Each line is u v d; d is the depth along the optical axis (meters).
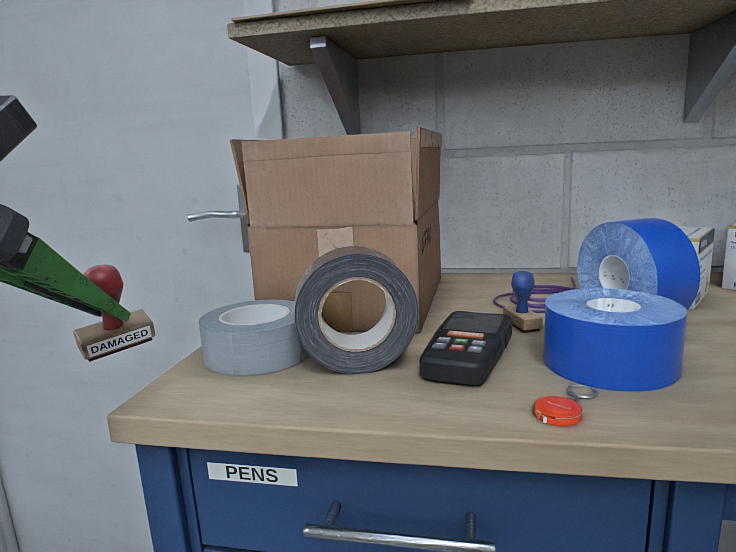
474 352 0.533
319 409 0.486
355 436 0.446
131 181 1.181
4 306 1.334
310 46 0.746
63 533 1.483
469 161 0.953
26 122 0.315
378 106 0.962
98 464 1.395
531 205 0.950
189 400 0.517
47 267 0.325
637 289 0.617
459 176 0.963
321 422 0.462
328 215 0.664
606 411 0.455
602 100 0.887
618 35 0.829
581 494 0.450
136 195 1.186
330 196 0.657
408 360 0.590
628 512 0.446
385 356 0.560
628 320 0.490
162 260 1.212
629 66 0.867
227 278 1.190
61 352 1.332
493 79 0.913
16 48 1.160
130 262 1.230
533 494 0.459
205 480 0.526
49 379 1.360
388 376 0.551
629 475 0.406
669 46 0.849
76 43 1.130
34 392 1.381
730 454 0.387
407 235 0.647
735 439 0.401
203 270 1.197
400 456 0.442
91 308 0.418
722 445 0.394
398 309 0.551
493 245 0.980
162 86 1.114
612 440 0.410
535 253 0.968
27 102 1.186
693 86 0.823
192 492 0.533
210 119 1.111
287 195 0.670
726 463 0.389
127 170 1.176
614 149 0.904
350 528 0.460
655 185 0.901
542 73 0.895
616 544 0.455
